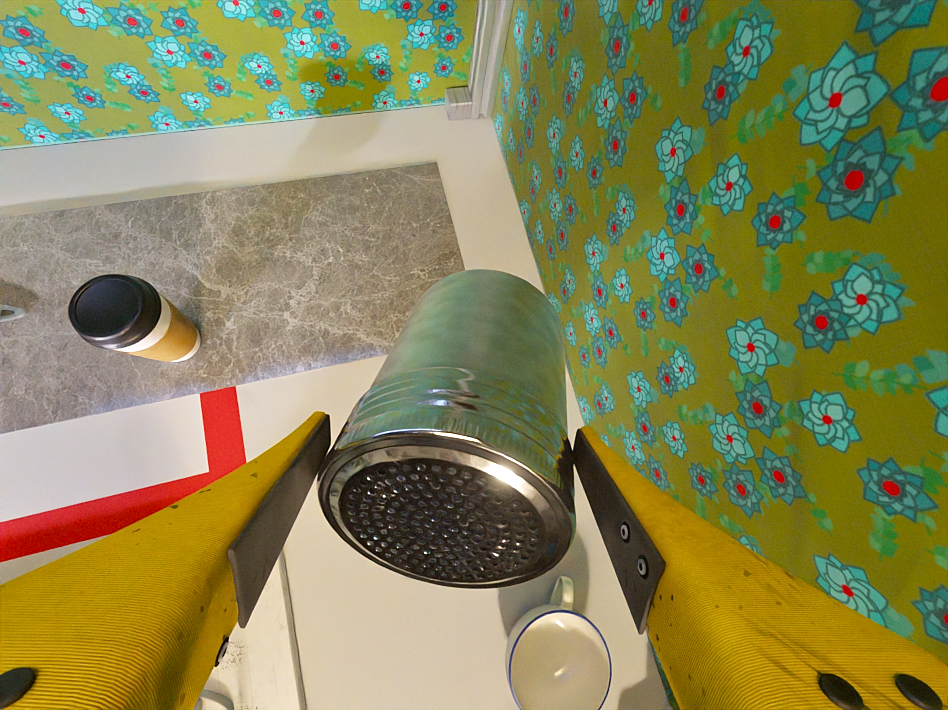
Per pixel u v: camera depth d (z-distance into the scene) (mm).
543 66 399
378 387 114
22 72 408
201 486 422
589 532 460
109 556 64
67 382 425
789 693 54
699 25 222
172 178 494
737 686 57
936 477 162
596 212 362
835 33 163
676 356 299
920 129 145
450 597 427
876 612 196
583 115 349
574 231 410
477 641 421
